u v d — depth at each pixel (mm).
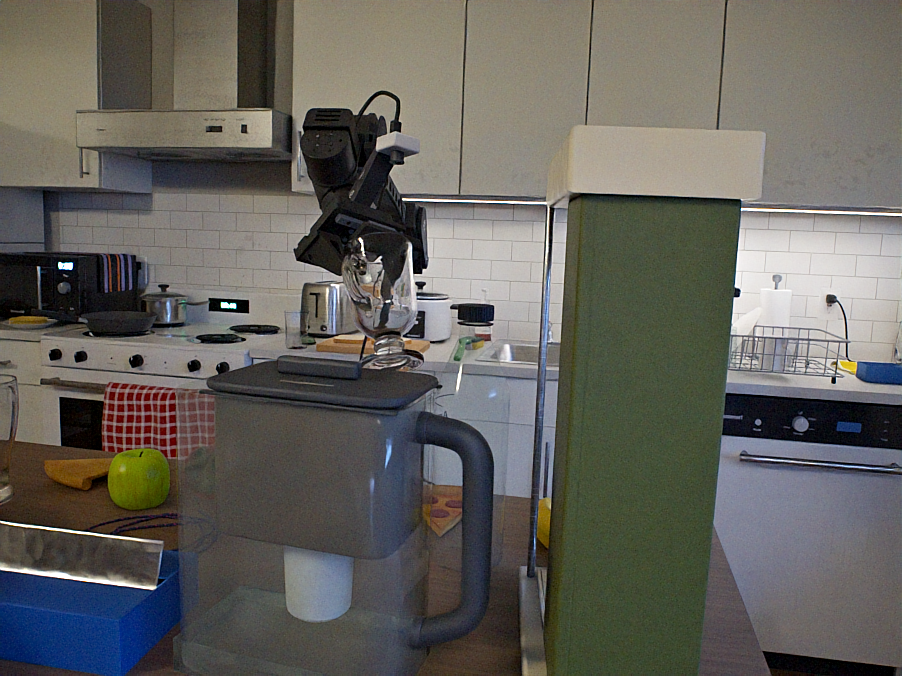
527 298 2715
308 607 557
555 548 538
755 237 2525
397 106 801
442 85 2357
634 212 467
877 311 2472
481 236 2722
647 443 486
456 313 2778
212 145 2407
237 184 2897
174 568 651
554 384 2118
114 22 2672
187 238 2971
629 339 478
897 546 1985
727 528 2076
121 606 581
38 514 882
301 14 2424
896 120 2097
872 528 1994
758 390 1984
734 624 685
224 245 2941
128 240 3028
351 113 832
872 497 1984
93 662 569
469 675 591
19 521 859
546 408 2132
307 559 550
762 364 2056
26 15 2637
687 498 489
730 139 451
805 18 2114
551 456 2146
